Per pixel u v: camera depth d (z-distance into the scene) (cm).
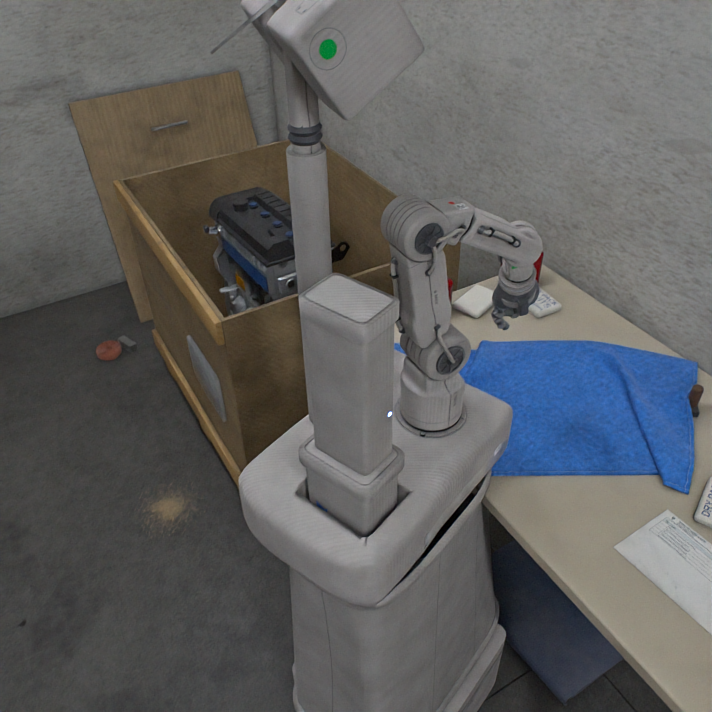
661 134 146.0
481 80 189.5
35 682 181.4
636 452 132.2
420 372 110.5
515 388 146.7
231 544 213.2
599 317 166.1
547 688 177.5
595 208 169.0
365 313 82.3
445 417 114.4
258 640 189.1
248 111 304.6
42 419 257.3
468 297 170.4
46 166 282.6
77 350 288.6
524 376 149.6
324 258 98.0
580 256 179.0
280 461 112.4
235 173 249.2
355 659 120.6
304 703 149.1
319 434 99.6
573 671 176.6
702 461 130.6
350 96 78.4
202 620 193.9
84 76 271.5
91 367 279.9
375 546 100.3
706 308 150.8
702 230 145.2
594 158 164.0
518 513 122.2
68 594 201.1
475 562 136.8
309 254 96.8
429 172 226.5
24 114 268.1
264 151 250.3
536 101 174.2
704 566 113.2
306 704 148.6
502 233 99.7
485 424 118.6
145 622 193.8
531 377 149.3
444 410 113.3
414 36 77.5
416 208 91.7
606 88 154.3
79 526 219.6
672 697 97.5
